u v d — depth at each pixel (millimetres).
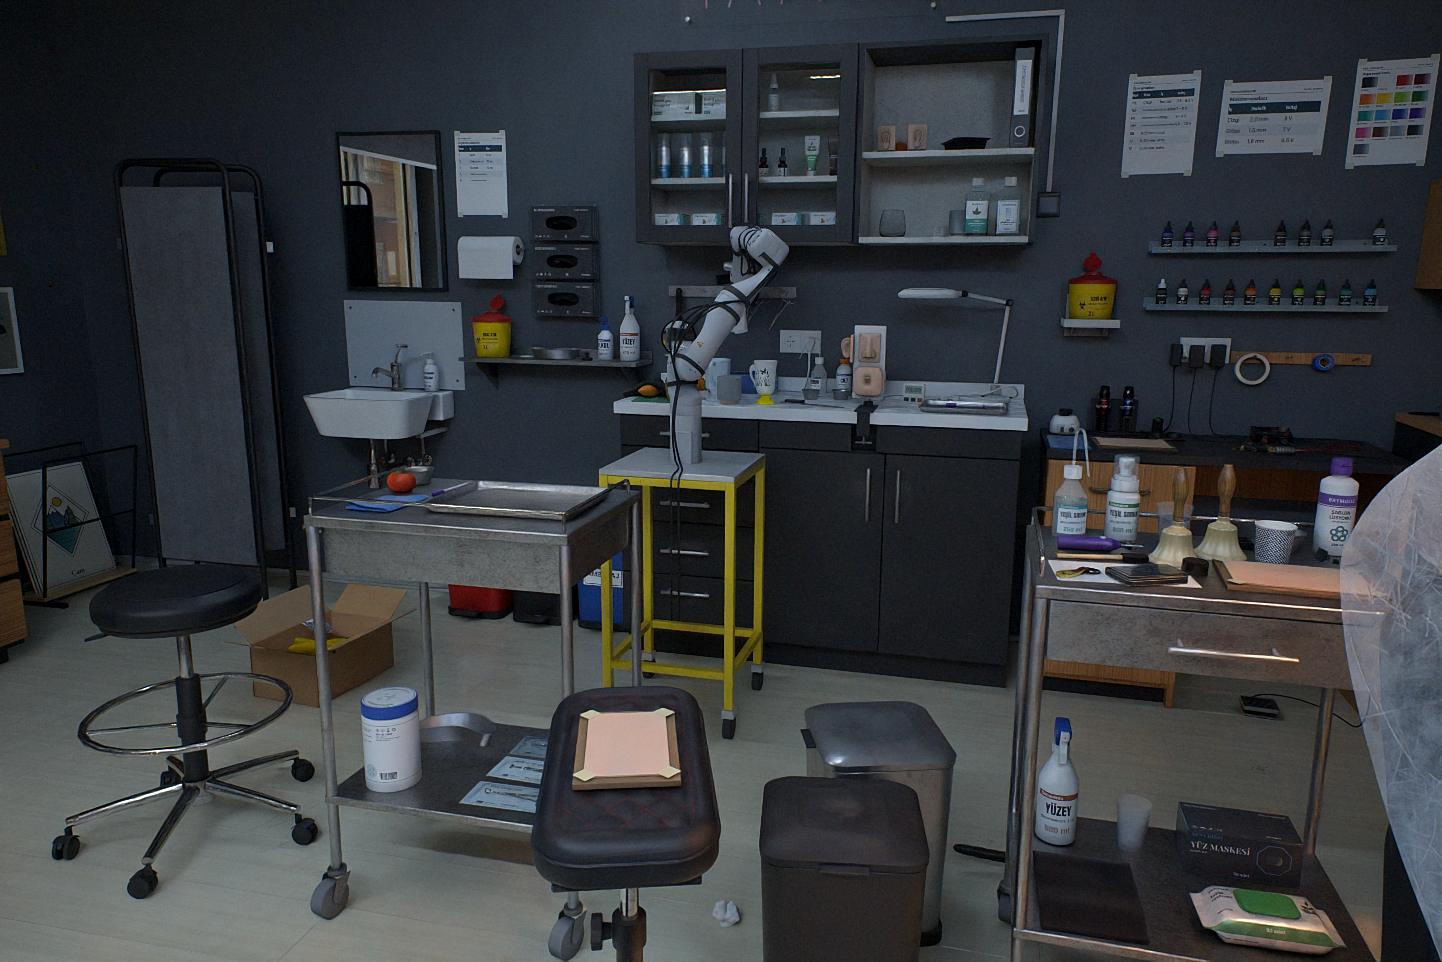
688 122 3367
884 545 3216
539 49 3687
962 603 3190
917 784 1934
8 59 4025
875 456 3167
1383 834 2455
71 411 4365
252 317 3916
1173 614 1510
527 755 2241
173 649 3568
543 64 3694
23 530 4043
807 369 3671
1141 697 3198
